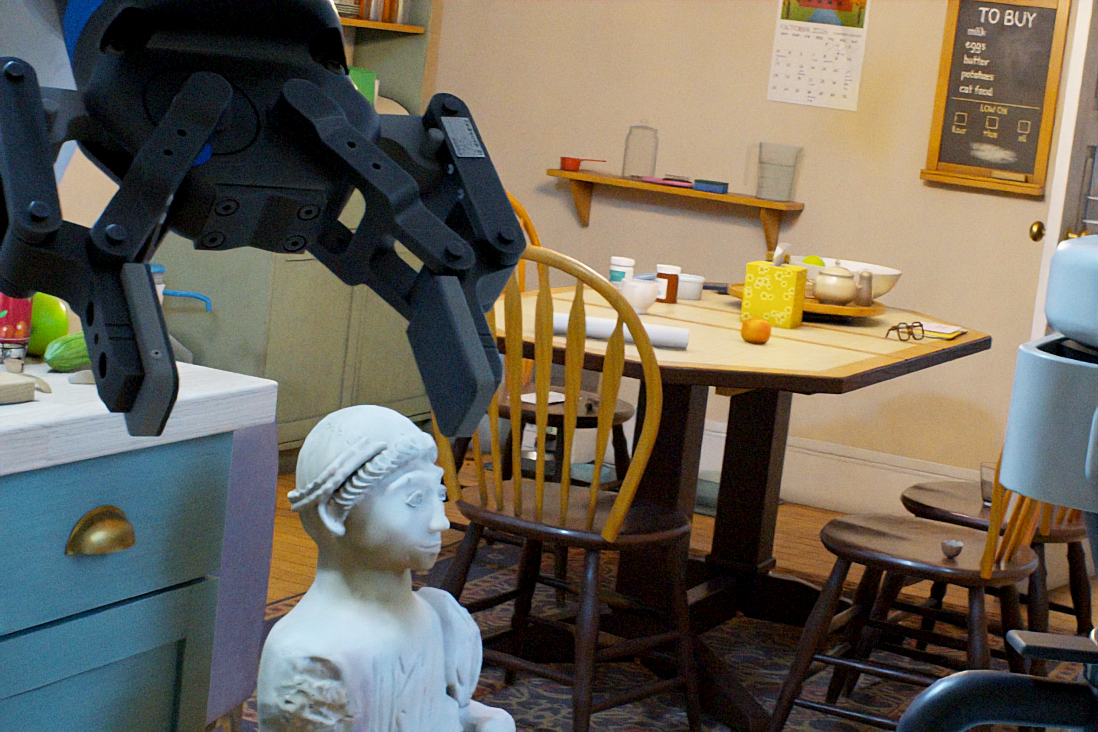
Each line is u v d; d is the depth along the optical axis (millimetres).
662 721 4574
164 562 2311
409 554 2225
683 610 4404
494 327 4157
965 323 6817
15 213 548
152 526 2281
